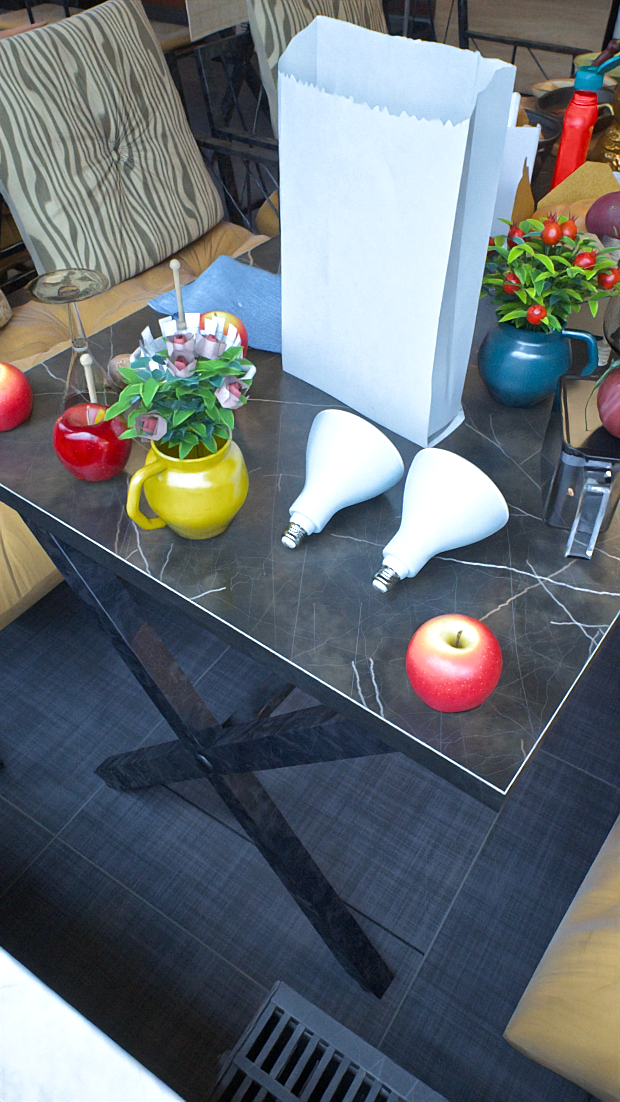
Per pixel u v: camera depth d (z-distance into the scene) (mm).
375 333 867
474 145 718
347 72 804
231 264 1114
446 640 625
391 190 756
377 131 733
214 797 1404
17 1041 375
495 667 619
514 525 813
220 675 1592
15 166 1539
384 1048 1131
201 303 1078
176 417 692
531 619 724
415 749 644
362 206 789
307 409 958
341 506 795
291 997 521
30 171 1548
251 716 1089
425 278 783
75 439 803
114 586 984
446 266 760
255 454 896
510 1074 1108
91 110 1609
